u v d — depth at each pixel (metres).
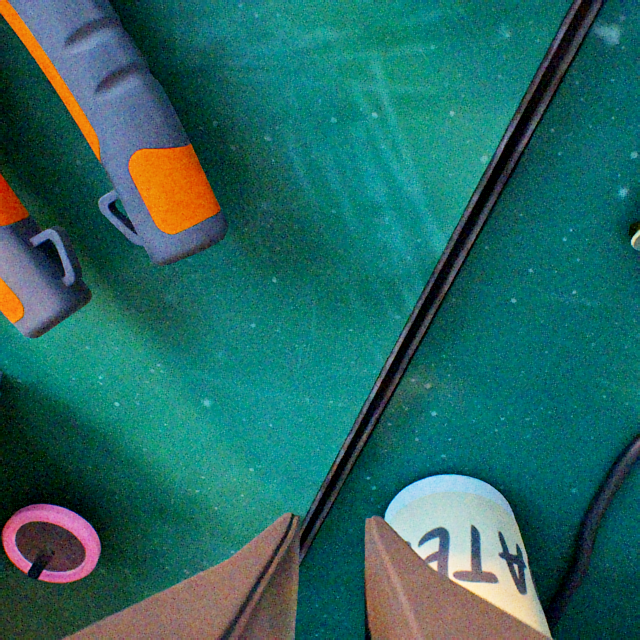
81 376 0.194
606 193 0.168
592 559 0.225
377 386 0.190
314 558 0.235
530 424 0.202
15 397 0.199
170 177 0.136
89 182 0.166
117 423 0.201
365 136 0.156
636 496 0.212
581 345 0.188
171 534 0.221
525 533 0.222
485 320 0.187
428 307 0.190
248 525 0.216
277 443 0.200
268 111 0.155
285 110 0.154
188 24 0.147
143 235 0.141
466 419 0.203
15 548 0.211
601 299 0.181
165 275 0.176
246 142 0.159
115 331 0.186
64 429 0.203
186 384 0.192
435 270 0.171
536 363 0.192
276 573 0.077
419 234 0.166
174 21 0.147
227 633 0.056
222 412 0.196
